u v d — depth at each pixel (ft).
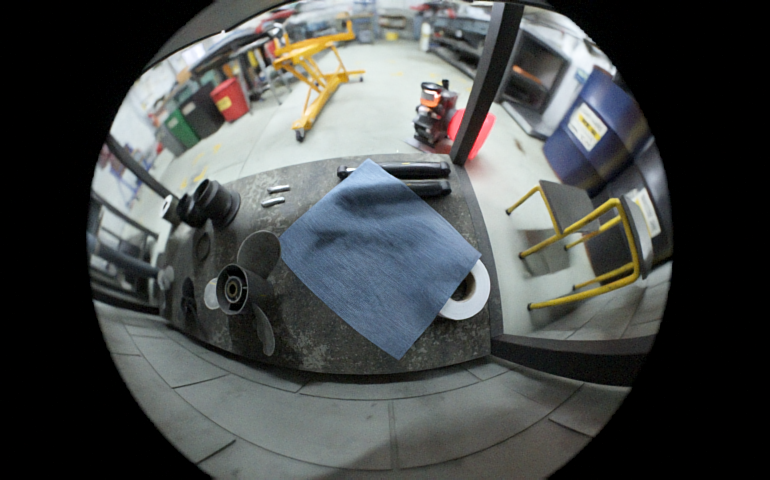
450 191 1.556
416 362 1.122
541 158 2.617
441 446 0.343
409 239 1.375
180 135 2.647
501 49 0.508
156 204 2.587
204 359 0.860
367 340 1.196
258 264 1.224
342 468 0.242
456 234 1.469
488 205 2.126
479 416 0.483
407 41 9.009
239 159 2.661
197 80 1.853
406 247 1.382
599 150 1.133
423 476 0.185
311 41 1.663
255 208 1.638
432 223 1.458
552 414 0.229
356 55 5.640
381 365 1.121
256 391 0.721
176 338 0.942
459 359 1.108
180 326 1.093
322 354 1.150
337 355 1.150
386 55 5.464
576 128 1.435
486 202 2.143
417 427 0.519
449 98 1.675
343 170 1.604
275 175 1.796
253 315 1.242
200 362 0.763
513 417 0.363
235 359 1.164
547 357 0.521
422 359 1.129
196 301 1.243
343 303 1.296
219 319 1.199
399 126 2.736
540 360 0.565
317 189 1.686
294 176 1.769
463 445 0.311
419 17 6.293
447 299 1.113
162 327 0.976
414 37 8.758
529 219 2.051
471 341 1.157
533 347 0.658
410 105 3.068
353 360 1.137
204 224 1.603
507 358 0.876
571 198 1.254
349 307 1.285
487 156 2.491
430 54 6.047
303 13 5.434
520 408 0.402
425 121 2.022
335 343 1.186
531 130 2.704
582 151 1.524
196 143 3.355
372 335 1.206
